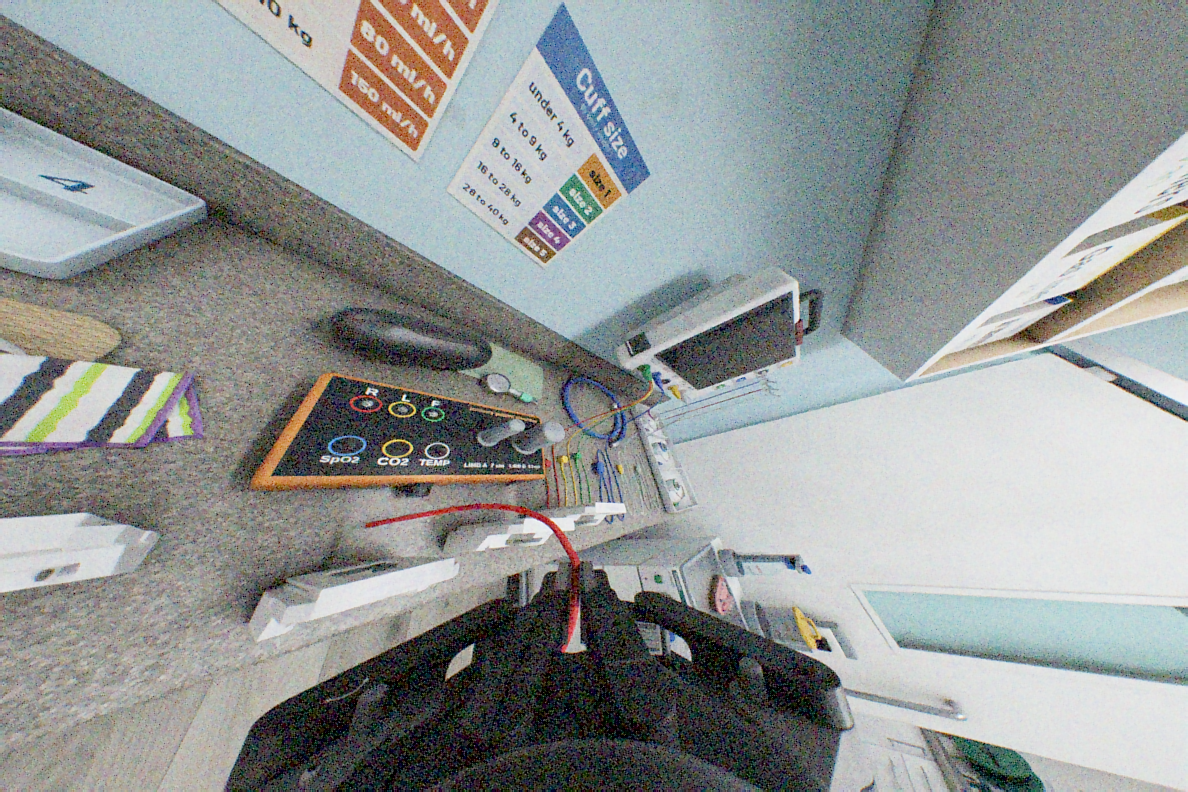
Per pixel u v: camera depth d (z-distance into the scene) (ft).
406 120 0.761
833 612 2.701
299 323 0.901
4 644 0.383
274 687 1.878
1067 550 2.077
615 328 1.831
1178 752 1.621
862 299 1.763
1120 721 1.746
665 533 4.062
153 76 0.640
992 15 0.629
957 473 2.557
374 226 1.018
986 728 2.004
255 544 0.591
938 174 0.931
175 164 0.754
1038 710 1.915
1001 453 2.445
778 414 3.886
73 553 0.336
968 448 2.574
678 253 1.322
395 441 0.799
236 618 0.527
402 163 0.854
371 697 0.170
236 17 0.583
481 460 0.984
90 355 0.560
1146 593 1.846
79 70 0.594
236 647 0.510
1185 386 2.035
